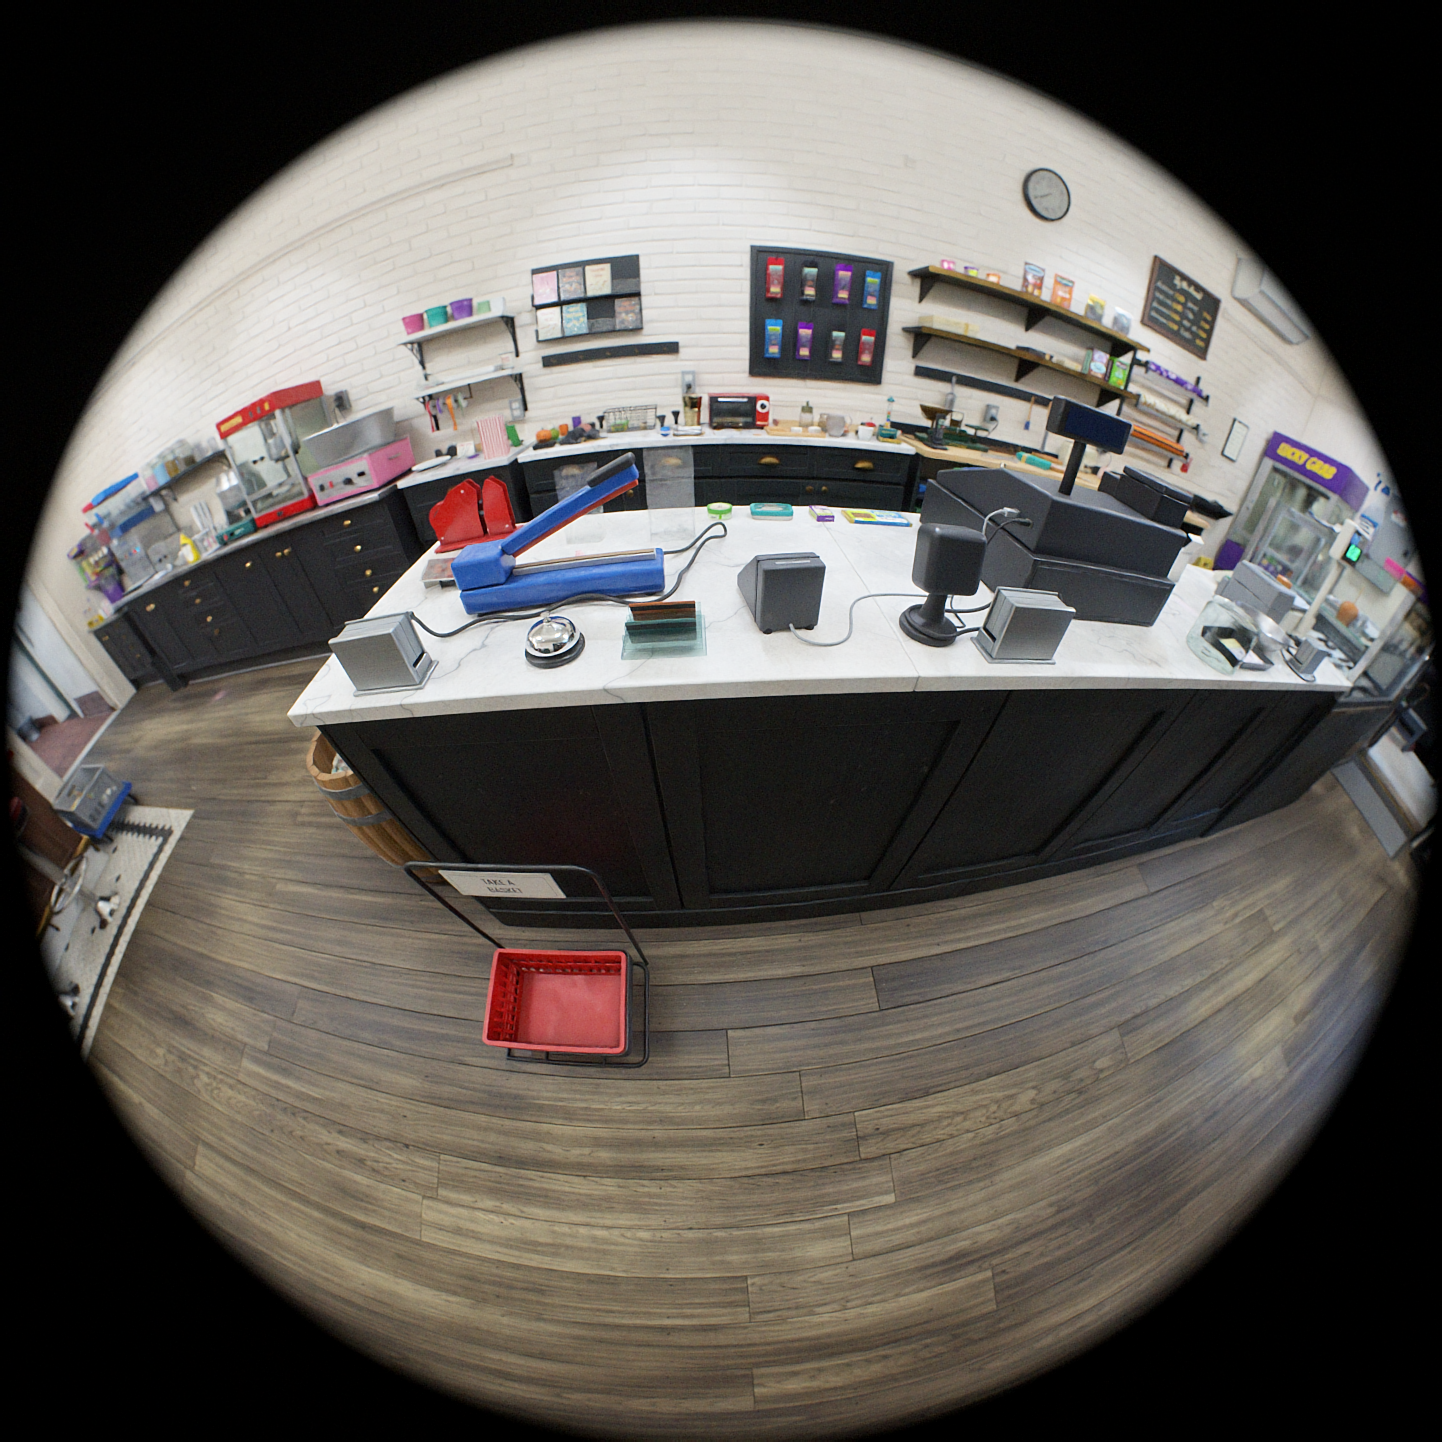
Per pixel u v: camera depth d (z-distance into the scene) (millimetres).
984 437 1951
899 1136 793
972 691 602
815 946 1163
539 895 754
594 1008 992
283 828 1357
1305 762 958
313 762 898
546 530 586
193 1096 586
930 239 1257
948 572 504
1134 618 653
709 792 760
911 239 1268
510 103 668
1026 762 771
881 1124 820
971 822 924
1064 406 432
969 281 1254
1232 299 975
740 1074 929
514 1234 607
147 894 1016
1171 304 1164
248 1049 764
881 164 997
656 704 585
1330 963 749
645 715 618
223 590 1680
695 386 1820
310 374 1387
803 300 1528
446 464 1730
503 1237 597
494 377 1556
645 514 937
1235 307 1005
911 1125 809
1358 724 817
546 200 1081
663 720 608
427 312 1276
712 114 839
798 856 960
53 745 1653
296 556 1676
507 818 790
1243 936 962
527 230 1174
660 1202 703
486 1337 396
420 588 740
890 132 861
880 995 1055
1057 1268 462
